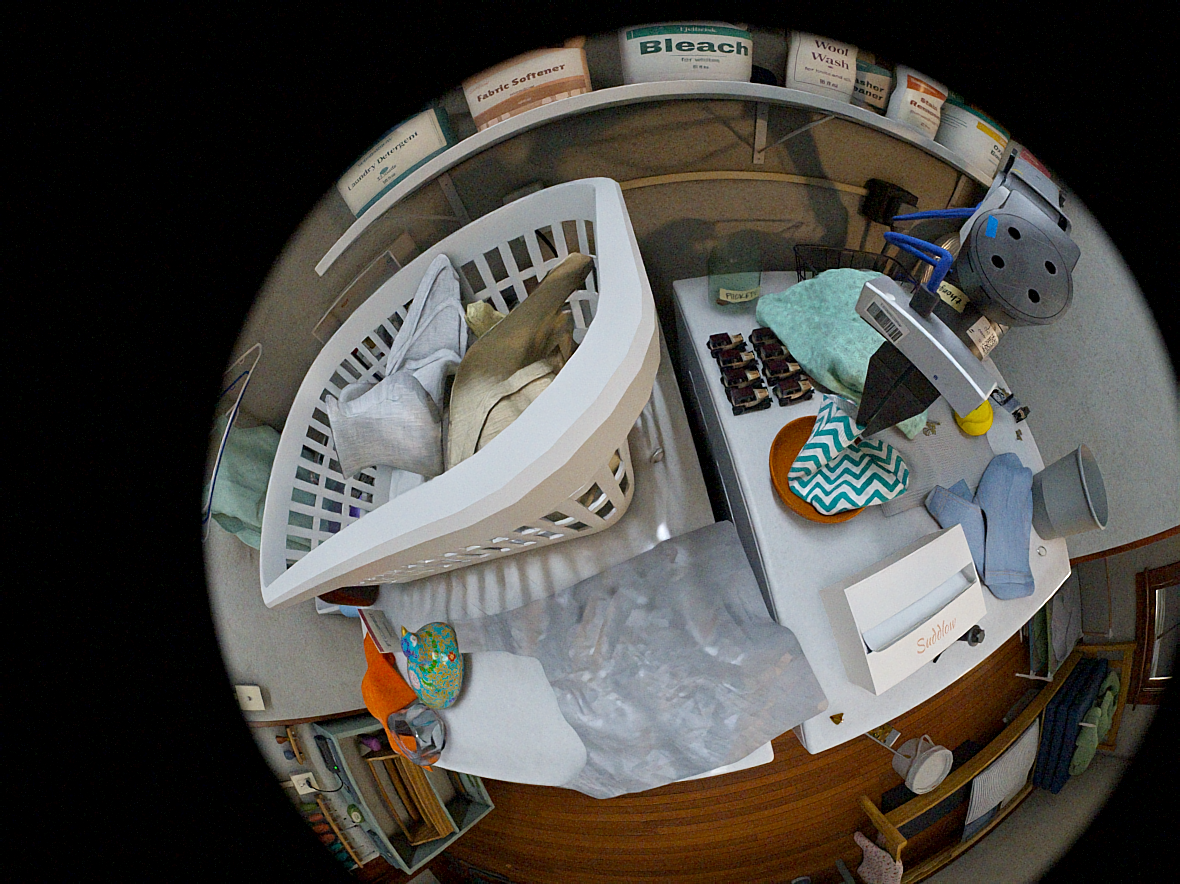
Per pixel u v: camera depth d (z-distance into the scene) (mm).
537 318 167
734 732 277
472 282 416
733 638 299
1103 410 214
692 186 365
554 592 331
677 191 373
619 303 102
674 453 368
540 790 1037
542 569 338
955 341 109
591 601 315
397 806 388
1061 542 324
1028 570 303
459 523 86
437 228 245
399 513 84
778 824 989
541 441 88
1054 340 294
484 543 223
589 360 95
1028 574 300
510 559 341
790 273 459
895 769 999
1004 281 60
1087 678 582
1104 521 188
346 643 534
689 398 693
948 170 199
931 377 128
